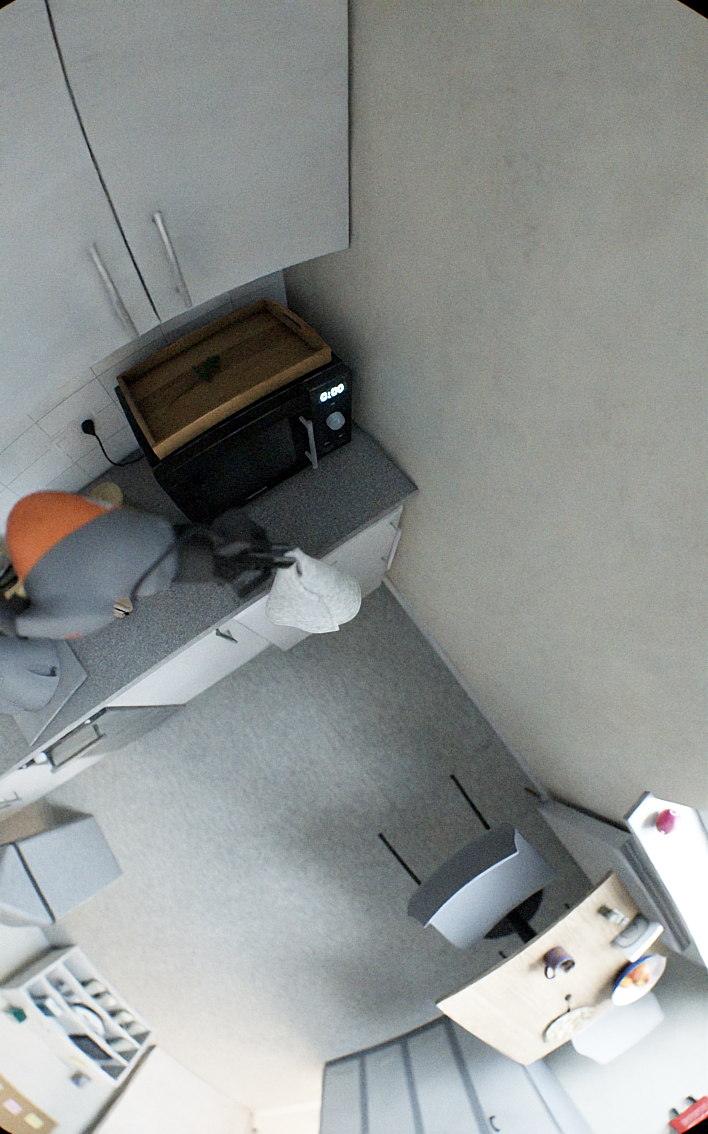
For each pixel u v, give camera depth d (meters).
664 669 0.500
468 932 0.934
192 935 1.253
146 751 1.576
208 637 1.035
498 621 1.012
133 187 0.271
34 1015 0.487
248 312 0.798
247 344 0.772
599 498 0.476
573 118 0.142
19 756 0.737
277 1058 0.923
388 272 0.542
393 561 1.551
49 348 0.388
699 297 0.191
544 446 0.519
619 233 0.215
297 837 1.463
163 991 1.084
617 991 0.537
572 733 0.941
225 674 1.532
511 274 0.365
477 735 1.606
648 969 0.552
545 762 1.266
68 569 0.317
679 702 0.489
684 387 0.268
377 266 0.552
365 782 1.548
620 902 0.718
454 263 0.423
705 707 0.429
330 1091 0.656
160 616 0.870
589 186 0.198
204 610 0.875
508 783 1.526
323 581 0.624
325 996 1.140
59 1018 0.613
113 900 1.286
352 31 0.151
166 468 0.679
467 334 0.505
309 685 1.689
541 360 0.423
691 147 0.082
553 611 0.743
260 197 0.384
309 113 0.278
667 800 0.612
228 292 0.788
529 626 0.871
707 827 0.597
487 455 0.657
